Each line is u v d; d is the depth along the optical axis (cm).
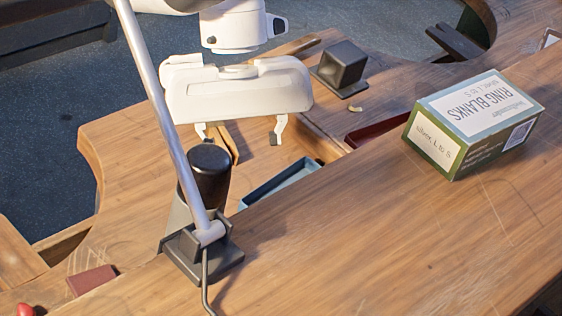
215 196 106.4
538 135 112.3
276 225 90.2
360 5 370.6
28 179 257.0
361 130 154.2
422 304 87.0
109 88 294.8
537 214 101.0
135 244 126.8
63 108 282.5
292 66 117.1
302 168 146.3
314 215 92.5
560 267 95.4
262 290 83.6
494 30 197.1
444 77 176.5
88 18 297.0
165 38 322.3
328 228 91.6
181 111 116.8
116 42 313.8
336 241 90.5
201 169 103.9
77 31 301.7
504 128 101.5
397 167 101.3
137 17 327.7
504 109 104.2
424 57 352.9
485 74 108.8
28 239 241.2
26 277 118.5
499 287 91.1
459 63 181.5
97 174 139.0
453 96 103.7
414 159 103.1
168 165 140.1
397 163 101.8
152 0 106.5
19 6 72.6
